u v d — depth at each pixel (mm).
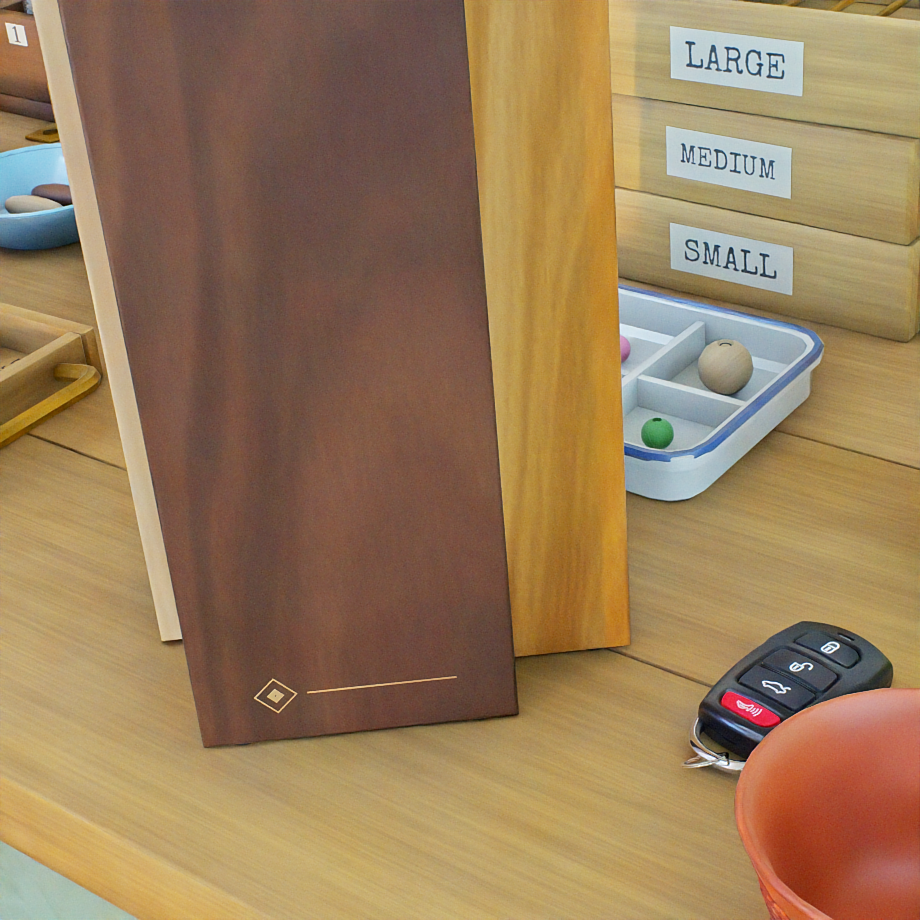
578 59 466
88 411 735
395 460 490
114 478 685
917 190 699
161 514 494
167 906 506
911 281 715
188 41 427
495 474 494
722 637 566
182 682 568
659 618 578
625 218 788
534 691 550
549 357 510
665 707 538
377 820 505
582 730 532
